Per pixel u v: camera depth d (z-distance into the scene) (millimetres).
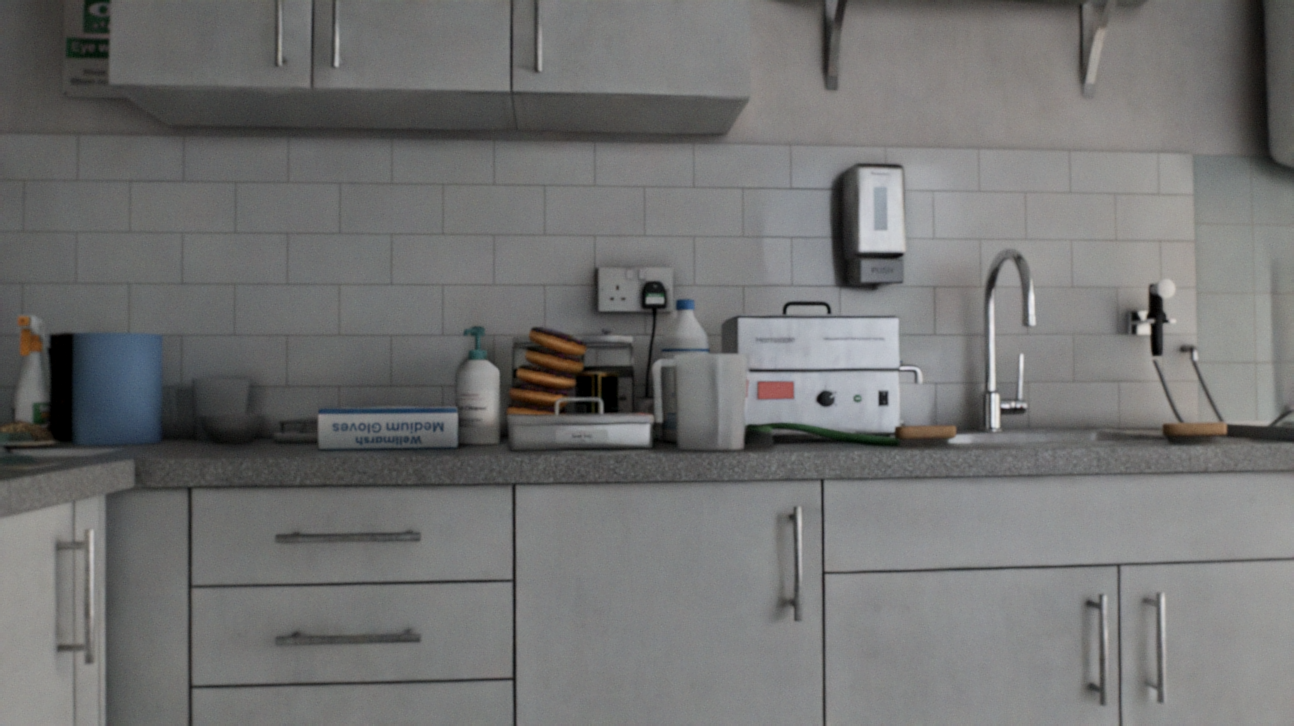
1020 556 1693
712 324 2235
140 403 1923
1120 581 1709
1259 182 2380
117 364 1900
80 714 1422
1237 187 2374
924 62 2309
